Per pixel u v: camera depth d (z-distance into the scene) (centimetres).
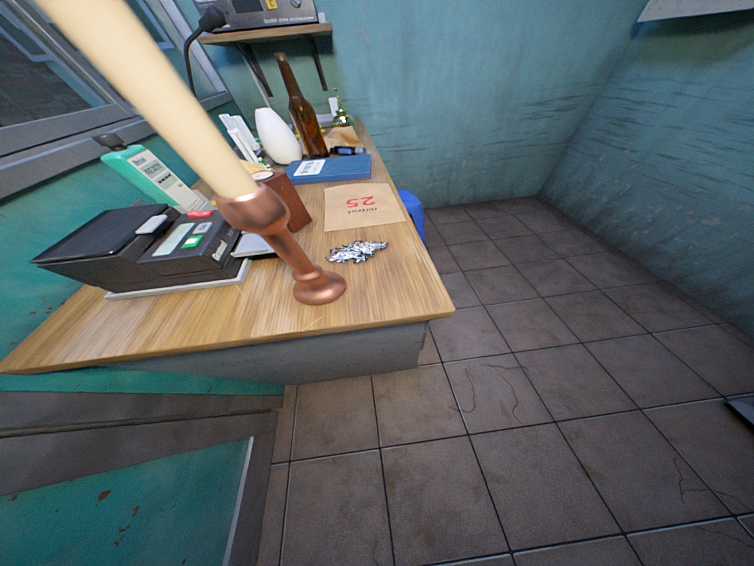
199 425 50.8
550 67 107.3
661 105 98.1
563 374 84.0
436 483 65.7
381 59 97.2
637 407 75.1
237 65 93.2
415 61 99.2
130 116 52.0
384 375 88.7
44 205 34.0
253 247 34.1
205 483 50.3
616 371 83.4
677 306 100.5
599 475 64.3
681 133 94.1
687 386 78.2
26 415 28.0
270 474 69.9
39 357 26.4
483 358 90.5
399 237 38.0
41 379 29.9
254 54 91.0
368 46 93.1
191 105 11.4
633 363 84.9
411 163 142.1
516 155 146.6
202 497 48.9
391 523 60.7
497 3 87.2
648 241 114.3
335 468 69.7
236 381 63.9
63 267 26.1
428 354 93.4
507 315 103.8
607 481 63.3
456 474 66.7
